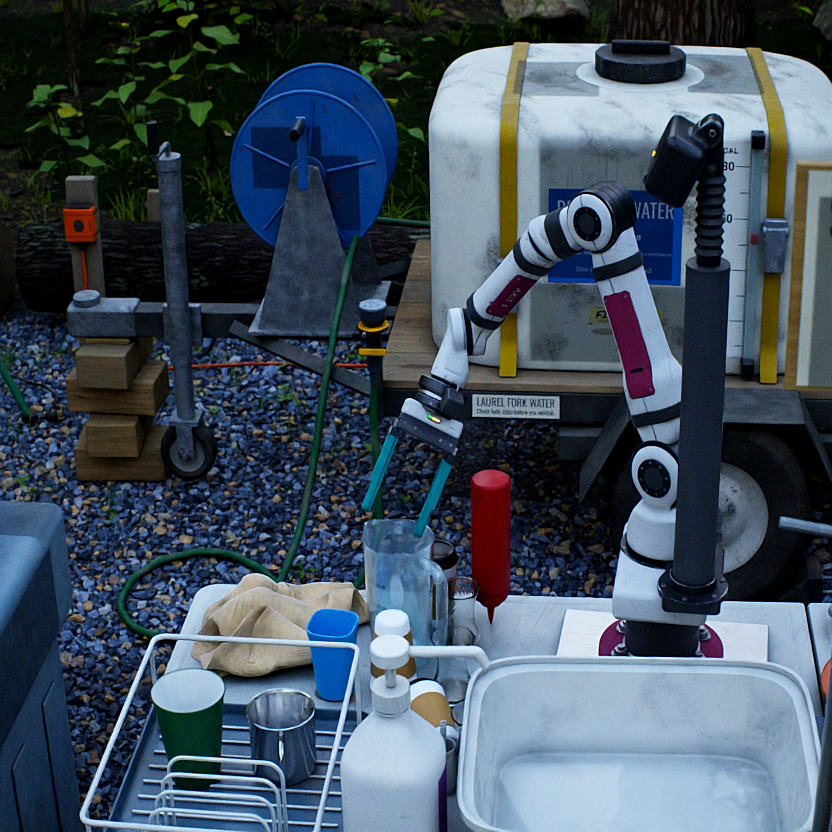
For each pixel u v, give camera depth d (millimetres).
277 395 4912
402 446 4637
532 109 3738
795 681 1993
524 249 2136
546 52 4181
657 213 3701
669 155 1831
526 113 3728
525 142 3681
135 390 4373
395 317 4177
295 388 4993
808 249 1341
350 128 3977
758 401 3690
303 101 3963
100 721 3539
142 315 4315
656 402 2078
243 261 5262
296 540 3974
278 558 4124
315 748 2100
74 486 4482
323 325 4141
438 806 1831
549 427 4732
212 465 4388
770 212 3674
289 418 4697
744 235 3698
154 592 4000
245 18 7985
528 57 4139
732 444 3655
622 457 3746
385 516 4300
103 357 4290
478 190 3745
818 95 3867
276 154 4019
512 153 3687
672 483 2090
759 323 3777
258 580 2364
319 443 4000
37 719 2372
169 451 4384
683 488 2010
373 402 3798
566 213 2089
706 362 1938
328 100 3956
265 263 5258
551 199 3714
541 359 3863
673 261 3738
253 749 2080
